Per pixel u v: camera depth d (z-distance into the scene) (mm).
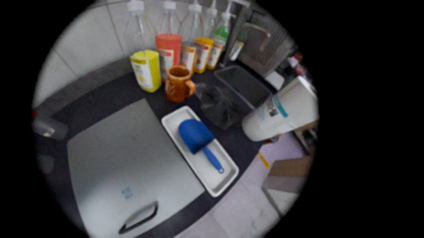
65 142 227
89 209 143
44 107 227
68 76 246
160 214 161
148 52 257
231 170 222
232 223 689
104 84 371
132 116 279
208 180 211
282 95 150
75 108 299
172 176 205
